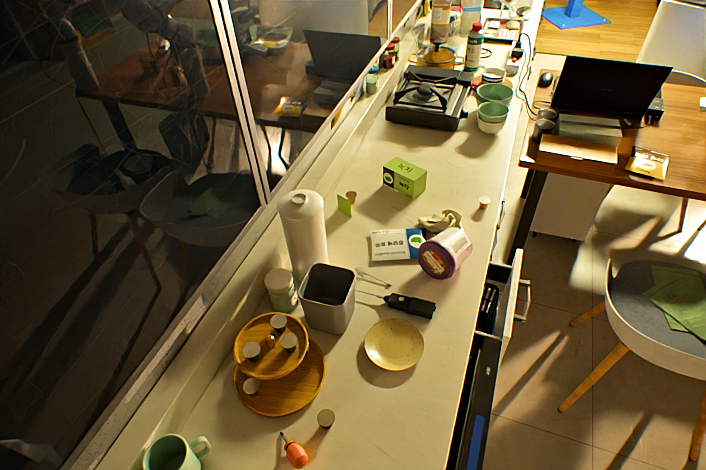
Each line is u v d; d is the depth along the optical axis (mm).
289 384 994
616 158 1586
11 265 233
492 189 1448
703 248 2320
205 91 349
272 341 914
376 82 1716
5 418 249
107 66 261
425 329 1087
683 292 1524
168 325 369
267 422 943
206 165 370
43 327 259
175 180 338
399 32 2059
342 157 1515
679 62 2526
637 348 1364
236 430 934
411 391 978
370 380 1000
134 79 282
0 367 240
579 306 2100
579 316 1958
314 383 993
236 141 404
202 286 401
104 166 275
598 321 2038
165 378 927
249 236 1156
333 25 546
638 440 1668
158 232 333
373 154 1615
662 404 1759
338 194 1464
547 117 1830
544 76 2098
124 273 310
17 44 213
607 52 3994
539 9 2551
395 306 1121
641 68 1648
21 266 239
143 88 290
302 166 1371
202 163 365
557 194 2175
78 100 249
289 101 482
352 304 1088
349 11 583
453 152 1602
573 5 4479
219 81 362
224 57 360
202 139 358
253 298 1120
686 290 1529
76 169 257
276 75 444
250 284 1095
